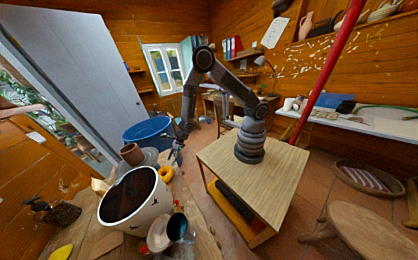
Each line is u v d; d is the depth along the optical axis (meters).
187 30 1.922
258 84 1.759
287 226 0.765
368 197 0.823
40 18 0.767
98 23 0.965
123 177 0.323
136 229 0.252
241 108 2.192
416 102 0.722
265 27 1.342
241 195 0.446
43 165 0.409
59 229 0.352
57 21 0.820
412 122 0.605
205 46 0.284
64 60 0.913
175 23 1.775
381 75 0.800
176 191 0.420
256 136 0.492
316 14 1.031
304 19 1.113
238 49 1.645
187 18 1.840
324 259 0.604
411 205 0.690
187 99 0.368
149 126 1.468
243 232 0.685
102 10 1.288
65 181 0.462
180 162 1.496
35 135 0.483
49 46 0.837
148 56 1.772
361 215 0.483
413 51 0.667
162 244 0.273
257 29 1.431
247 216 0.690
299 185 1.007
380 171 0.905
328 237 0.521
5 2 0.753
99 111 1.205
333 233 0.500
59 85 0.944
